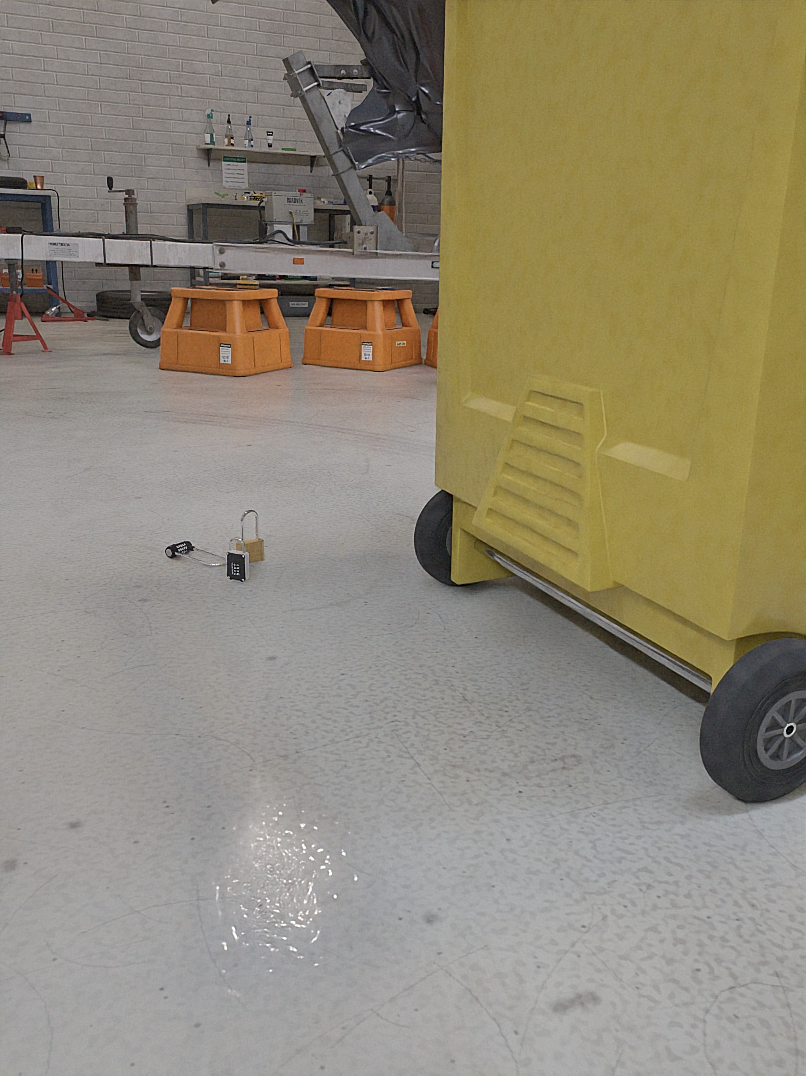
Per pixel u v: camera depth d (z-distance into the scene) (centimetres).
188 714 129.4
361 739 124.2
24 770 114.9
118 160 752.1
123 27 727.5
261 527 214.3
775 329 96.1
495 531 145.2
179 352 456.2
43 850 100.2
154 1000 81.1
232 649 150.2
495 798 111.9
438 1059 76.1
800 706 109.8
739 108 98.5
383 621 163.1
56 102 724.1
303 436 315.3
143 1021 78.9
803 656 107.2
